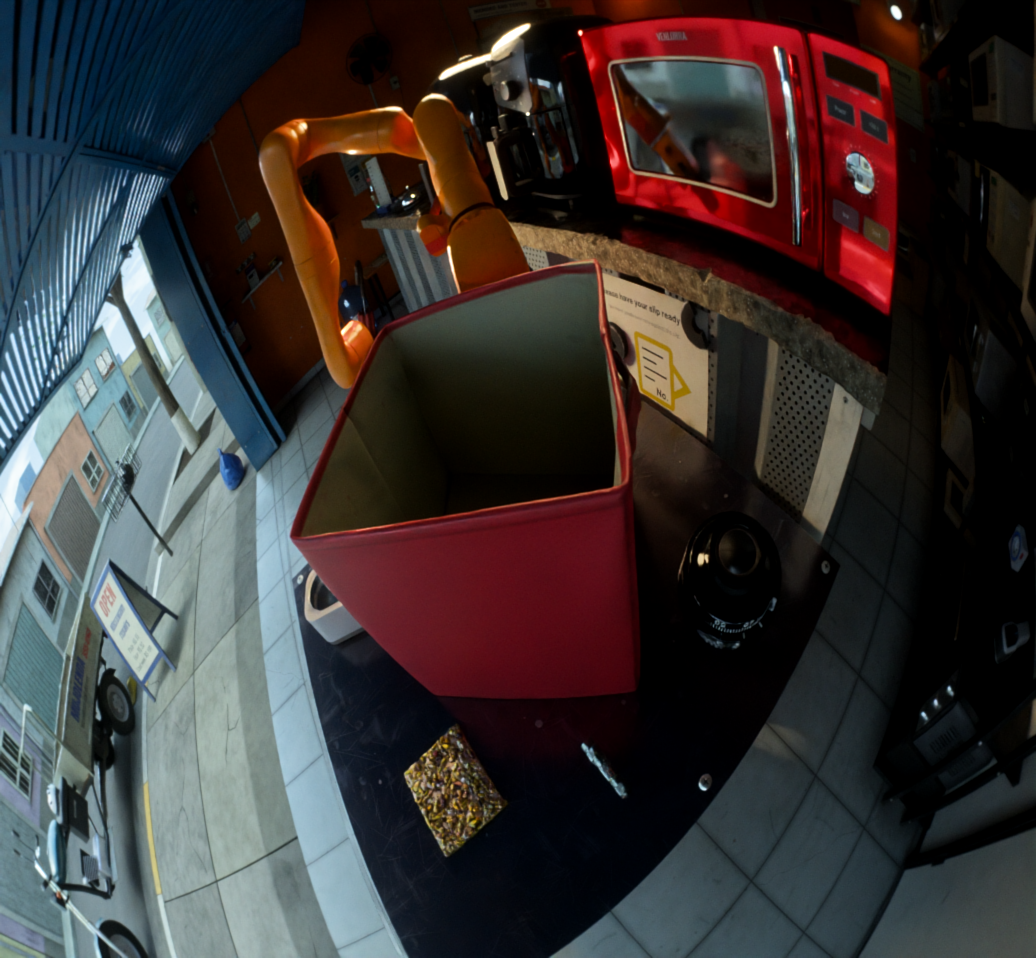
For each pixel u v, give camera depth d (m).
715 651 0.398
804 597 0.378
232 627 1.822
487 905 0.311
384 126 0.466
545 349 0.465
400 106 2.684
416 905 0.321
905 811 0.367
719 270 0.400
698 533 0.457
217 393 2.285
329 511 0.342
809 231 0.300
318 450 2.498
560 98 0.512
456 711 0.465
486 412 0.533
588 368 0.472
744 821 0.730
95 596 1.279
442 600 0.305
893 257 0.196
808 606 0.370
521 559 0.260
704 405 0.573
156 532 2.521
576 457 0.563
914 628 0.679
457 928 0.297
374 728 0.478
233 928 0.723
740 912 0.564
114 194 0.642
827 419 0.359
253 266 2.513
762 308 0.351
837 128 0.181
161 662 1.891
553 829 0.349
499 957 0.267
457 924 0.301
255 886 0.893
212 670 1.677
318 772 1.207
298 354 3.141
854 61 0.101
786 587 0.398
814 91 0.180
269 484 2.530
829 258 0.291
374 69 2.349
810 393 0.371
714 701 0.367
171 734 1.465
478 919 0.301
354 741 0.473
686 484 0.540
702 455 0.557
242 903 0.826
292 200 0.525
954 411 0.664
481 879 0.332
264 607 1.820
